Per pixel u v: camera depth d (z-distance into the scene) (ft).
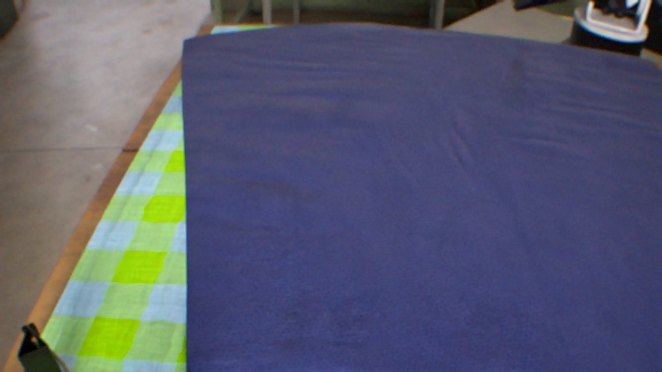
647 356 0.868
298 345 0.880
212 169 1.147
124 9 8.144
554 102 1.326
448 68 1.409
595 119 1.287
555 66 1.451
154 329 0.906
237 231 1.032
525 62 1.450
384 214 1.057
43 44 7.521
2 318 4.333
